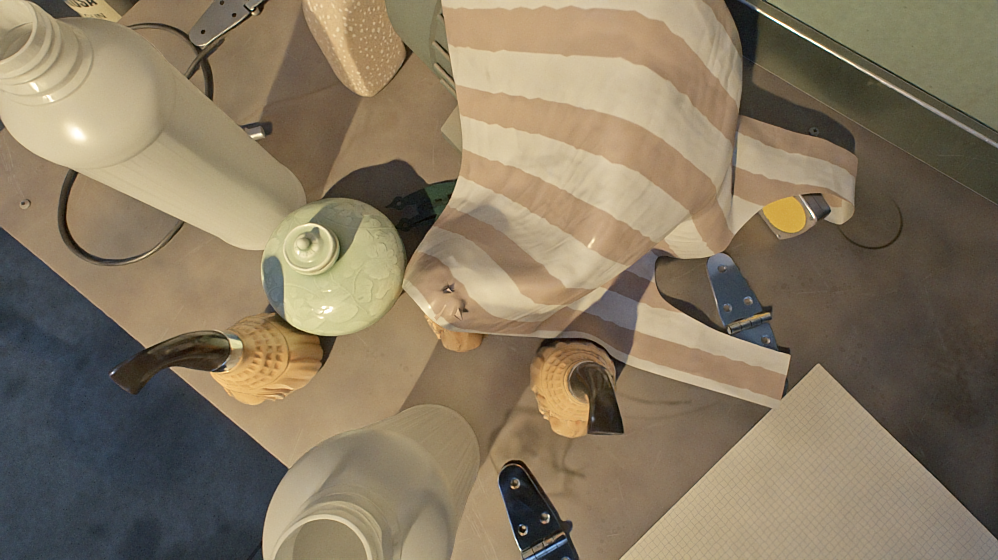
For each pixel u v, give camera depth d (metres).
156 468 1.230
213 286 0.405
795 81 0.433
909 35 0.363
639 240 0.265
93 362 1.288
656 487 0.368
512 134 0.306
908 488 0.365
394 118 0.437
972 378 0.383
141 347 1.295
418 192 0.415
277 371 0.337
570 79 0.249
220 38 0.456
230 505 1.209
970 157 0.392
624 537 0.361
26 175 0.428
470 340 0.362
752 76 0.442
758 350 0.384
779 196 0.358
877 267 0.403
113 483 1.223
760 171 0.355
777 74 0.439
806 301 0.398
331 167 0.427
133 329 0.398
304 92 0.444
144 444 1.242
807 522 0.361
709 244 0.353
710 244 0.354
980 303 0.396
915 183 0.419
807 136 0.371
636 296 0.393
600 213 0.243
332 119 0.437
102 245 0.414
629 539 0.361
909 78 0.389
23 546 1.195
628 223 0.248
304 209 0.354
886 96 0.393
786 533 0.360
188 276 0.407
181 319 0.400
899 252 0.406
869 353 0.388
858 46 0.392
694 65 0.239
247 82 0.446
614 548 0.360
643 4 0.219
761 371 0.380
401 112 0.438
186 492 1.217
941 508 0.362
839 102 0.423
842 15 0.380
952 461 0.371
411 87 0.444
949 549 0.356
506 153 0.319
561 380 0.309
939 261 0.404
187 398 1.266
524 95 0.281
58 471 1.231
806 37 0.394
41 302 1.324
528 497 0.364
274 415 0.383
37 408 1.264
